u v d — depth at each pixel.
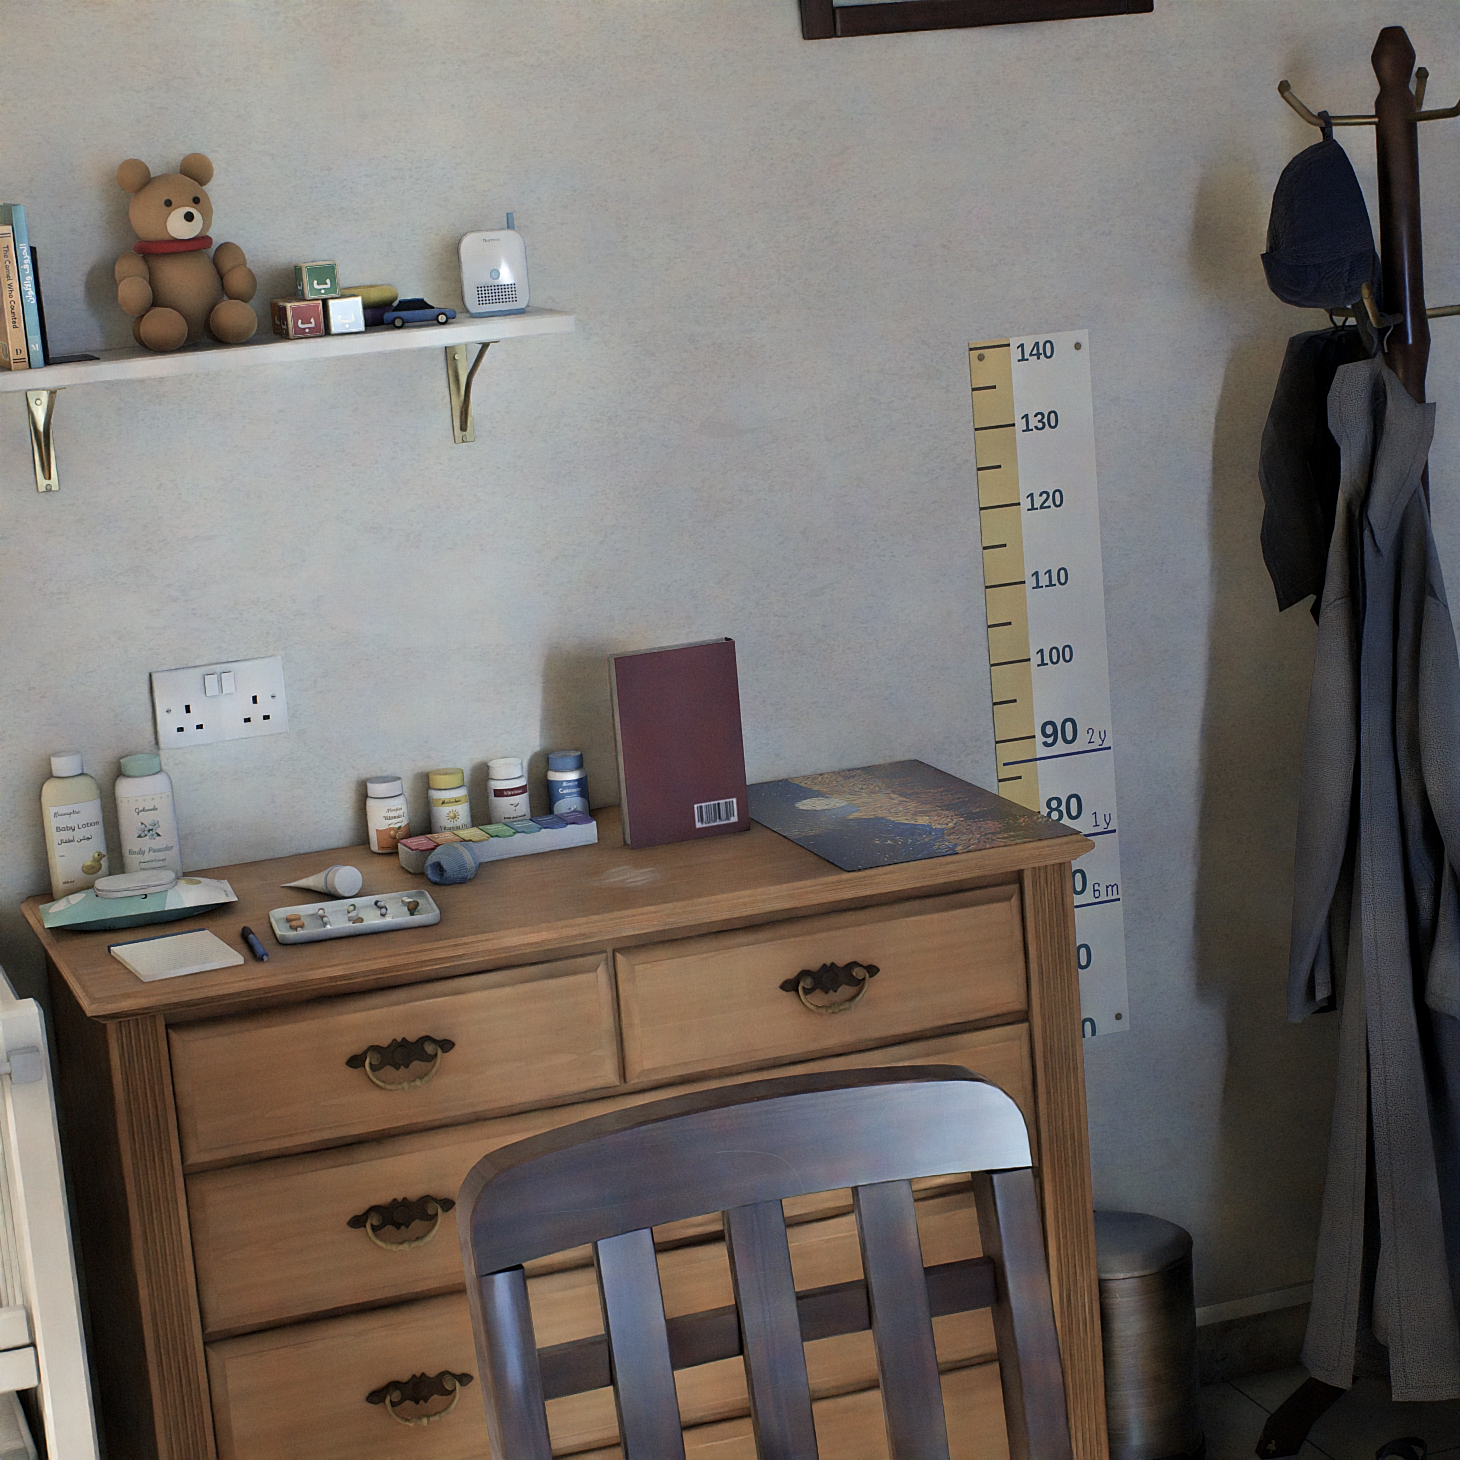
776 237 3.933
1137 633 4.176
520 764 3.845
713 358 3.931
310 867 3.767
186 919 3.572
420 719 3.881
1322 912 3.895
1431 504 4.288
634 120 3.852
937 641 4.086
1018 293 4.048
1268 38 4.105
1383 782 3.835
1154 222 4.093
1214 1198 4.345
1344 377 3.819
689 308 3.911
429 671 3.875
